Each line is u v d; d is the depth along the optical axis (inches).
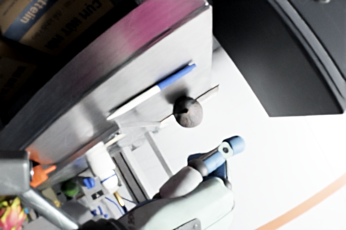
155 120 19.87
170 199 4.60
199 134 30.89
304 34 8.09
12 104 40.86
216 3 14.63
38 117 6.85
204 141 30.69
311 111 10.49
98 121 9.60
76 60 6.51
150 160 32.52
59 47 26.83
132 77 7.19
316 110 9.85
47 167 11.81
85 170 20.56
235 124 29.74
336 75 7.71
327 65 7.82
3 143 7.39
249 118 29.30
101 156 16.83
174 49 6.99
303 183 27.04
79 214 35.51
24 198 2.82
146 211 4.28
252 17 10.83
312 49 8.02
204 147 30.66
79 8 22.69
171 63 8.10
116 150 20.61
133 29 6.06
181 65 9.03
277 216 27.69
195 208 4.47
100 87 6.40
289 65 10.16
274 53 11.04
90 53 6.39
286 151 27.87
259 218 28.32
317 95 8.99
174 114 15.64
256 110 29.10
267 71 13.66
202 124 30.84
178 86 12.38
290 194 27.42
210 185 4.95
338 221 25.18
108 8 25.80
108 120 10.46
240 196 29.15
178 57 7.91
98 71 6.28
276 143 28.27
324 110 9.02
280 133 28.18
